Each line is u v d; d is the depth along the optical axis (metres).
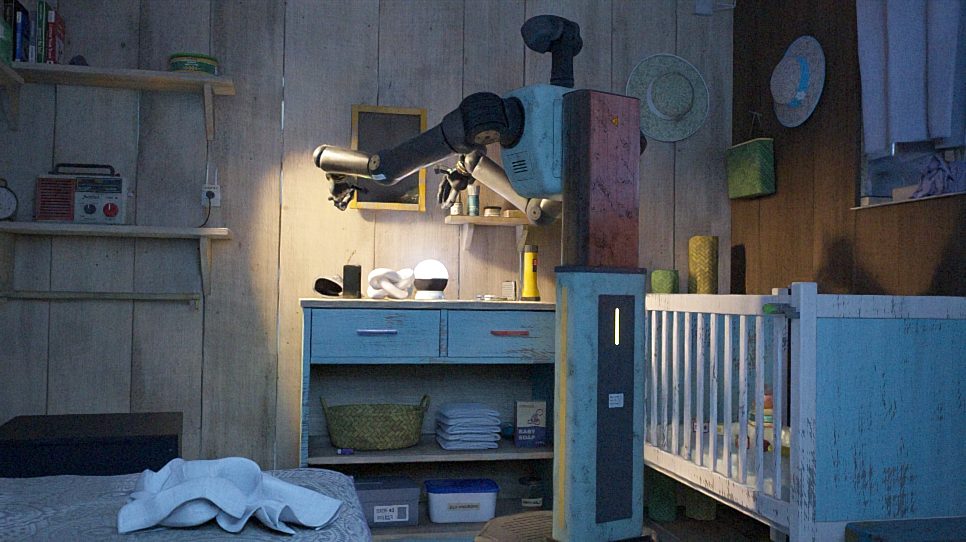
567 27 2.275
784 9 3.204
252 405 3.149
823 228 2.934
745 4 3.482
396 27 3.289
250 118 3.167
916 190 2.563
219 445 3.122
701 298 2.402
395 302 2.791
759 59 3.367
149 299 3.081
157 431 2.212
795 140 3.115
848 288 2.795
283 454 3.170
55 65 2.834
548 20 2.287
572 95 2.100
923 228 2.465
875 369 1.973
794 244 3.107
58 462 2.088
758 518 2.143
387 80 3.278
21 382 2.989
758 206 3.351
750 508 2.123
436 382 3.279
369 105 3.226
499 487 3.022
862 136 2.785
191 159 3.120
